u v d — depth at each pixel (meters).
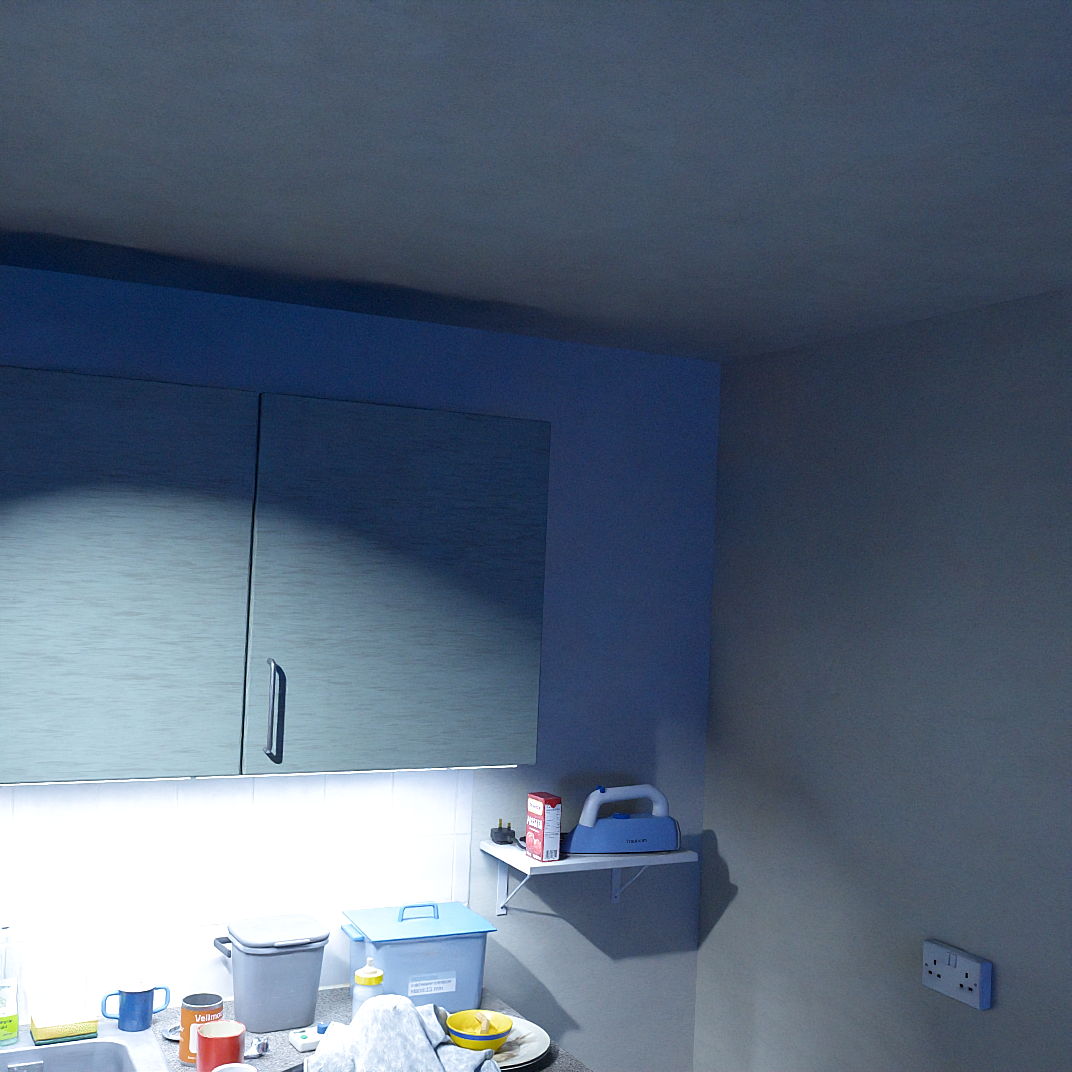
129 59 1.329
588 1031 2.908
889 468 2.534
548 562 2.864
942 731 2.368
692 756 3.042
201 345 2.507
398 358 2.698
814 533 2.734
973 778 2.294
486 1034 2.240
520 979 2.828
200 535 2.190
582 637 2.904
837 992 2.592
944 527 2.390
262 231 2.019
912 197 1.691
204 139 1.579
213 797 2.508
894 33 1.186
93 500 2.109
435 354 2.738
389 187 1.751
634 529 2.969
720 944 2.966
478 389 2.785
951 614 2.363
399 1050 2.138
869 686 2.554
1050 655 2.153
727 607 3.010
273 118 1.492
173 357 2.481
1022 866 2.183
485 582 2.441
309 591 2.280
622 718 2.952
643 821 2.723
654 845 2.712
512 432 2.468
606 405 2.935
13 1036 2.232
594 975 2.916
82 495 2.101
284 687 2.258
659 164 1.601
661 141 1.515
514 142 1.542
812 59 1.254
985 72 1.266
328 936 2.410
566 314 2.580
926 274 2.111
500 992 2.805
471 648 2.427
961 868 2.308
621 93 1.367
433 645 2.390
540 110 1.429
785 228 1.870
